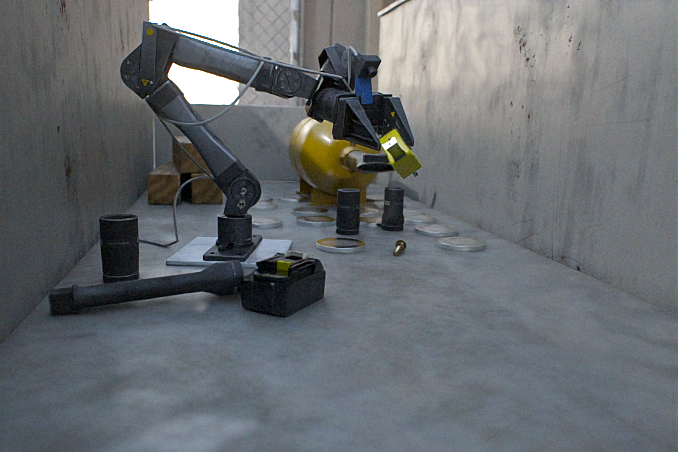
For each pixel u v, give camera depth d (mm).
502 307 812
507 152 1280
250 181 1020
